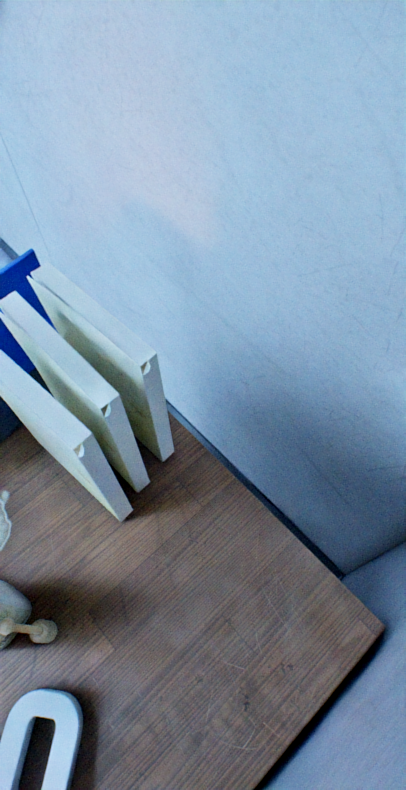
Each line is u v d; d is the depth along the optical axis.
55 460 0.553
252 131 0.527
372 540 0.968
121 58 0.622
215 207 0.669
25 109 0.954
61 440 0.337
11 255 1.934
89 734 0.421
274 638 0.454
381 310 0.546
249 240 0.656
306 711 0.425
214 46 0.494
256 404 0.990
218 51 0.494
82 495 0.531
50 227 1.316
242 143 0.550
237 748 0.413
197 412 1.343
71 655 0.453
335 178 0.481
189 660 0.447
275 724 0.421
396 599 0.564
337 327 0.627
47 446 0.501
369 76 0.391
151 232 0.868
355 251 0.521
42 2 0.680
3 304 0.400
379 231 0.480
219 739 0.417
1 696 0.438
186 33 0.512
